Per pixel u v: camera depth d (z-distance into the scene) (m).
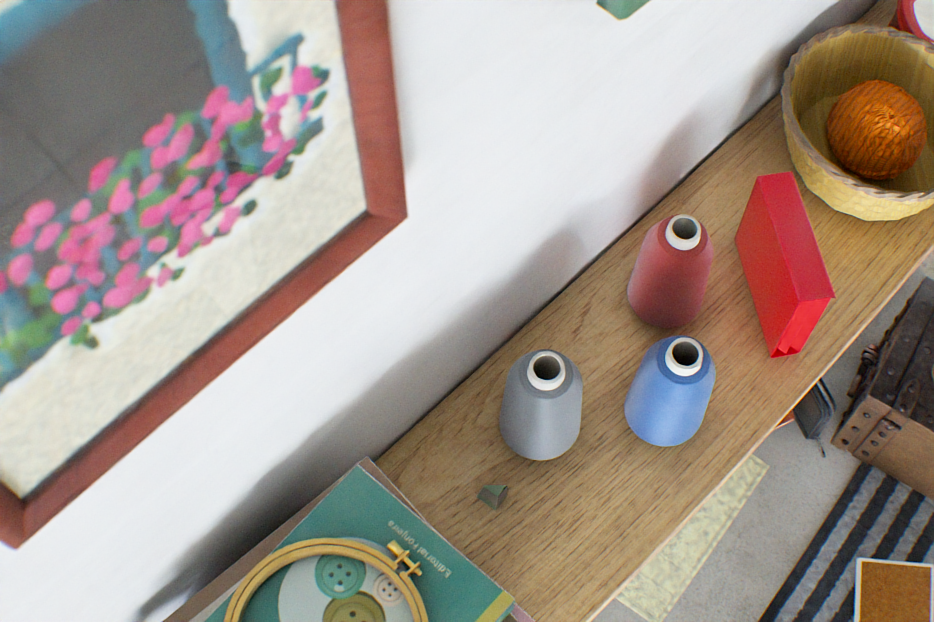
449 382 0.878
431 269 0.705
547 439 0.813
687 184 0.971
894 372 1.256
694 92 0.849
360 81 0.468
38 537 0.554
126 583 0.676
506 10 0.555
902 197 0.873
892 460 1.332
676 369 0.772
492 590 0.695
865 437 1.328
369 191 0.542
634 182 0.887
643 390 0.803
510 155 0.677
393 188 0.547
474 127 0.617
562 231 0.838
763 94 0.994
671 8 0.707
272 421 0.679
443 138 0.599
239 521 0.748
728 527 1.343
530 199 0.748
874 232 0.948
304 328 0.628
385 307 0.691
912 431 1.246
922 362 1.265
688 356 0.800
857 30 0.953
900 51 0.963
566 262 0.894
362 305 0.664
